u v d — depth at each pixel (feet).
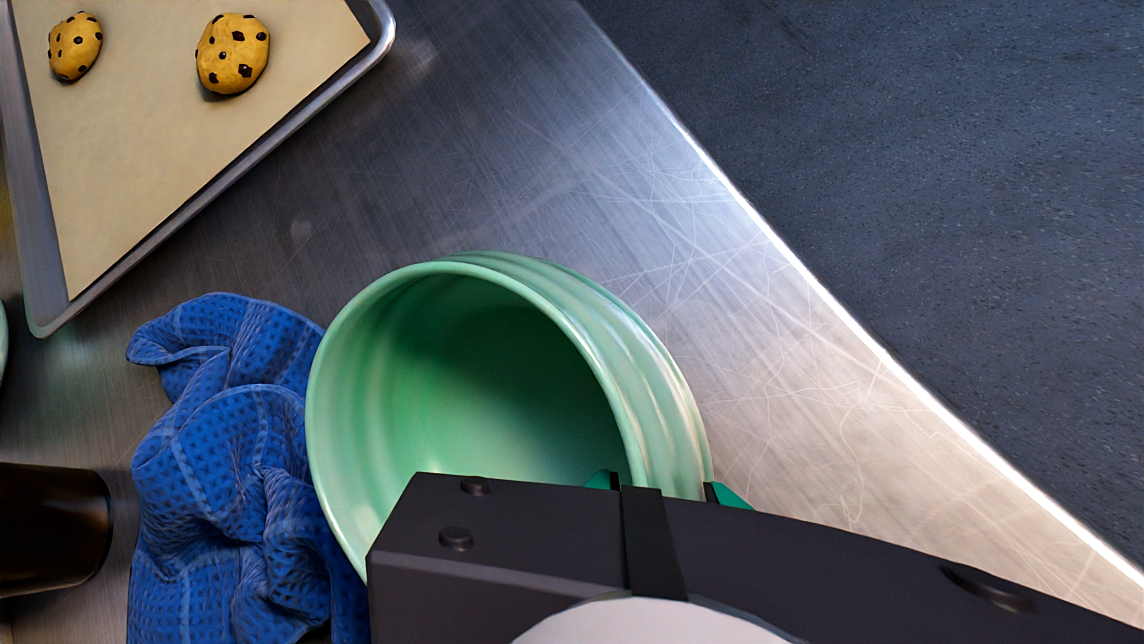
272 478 1.210
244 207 1.594
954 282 3.093
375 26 1.532
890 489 0.873
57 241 1.944
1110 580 0.810
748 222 1.024
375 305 0.941
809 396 0.928
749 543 0.476
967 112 3.238
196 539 1.349
